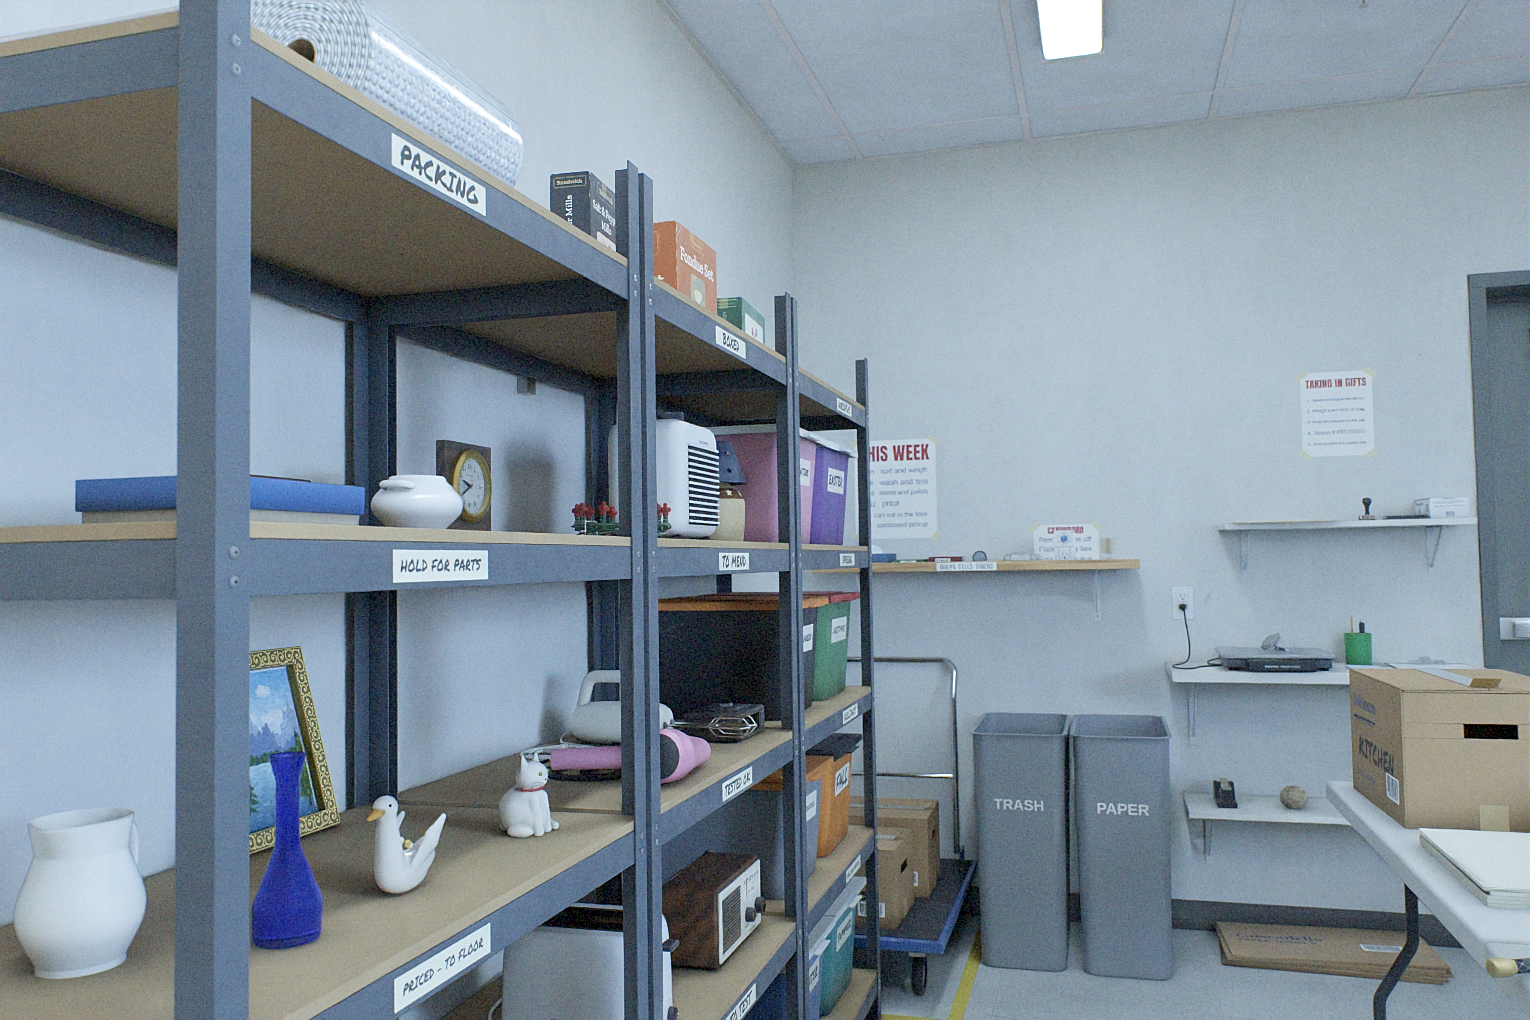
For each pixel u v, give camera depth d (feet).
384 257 5.069
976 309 13.677
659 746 5.497
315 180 4.050
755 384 8.115
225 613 2.809
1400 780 7.208
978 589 13.555
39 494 4.073
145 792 4.485
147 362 4.552
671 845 8.524
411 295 5.735
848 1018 9.384
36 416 4.070
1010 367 13.544
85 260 4.286
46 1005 3.099
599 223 6.065
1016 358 13.528
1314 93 12.303
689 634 8.514
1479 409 12.142
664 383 8.306
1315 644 12.534
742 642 8.411
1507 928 5.231
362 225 4.590
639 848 5.231
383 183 4.093
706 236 11.151
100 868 3.350
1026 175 13.571
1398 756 7.237
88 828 3.328
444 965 3.701
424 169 3.716
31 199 3.976
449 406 6.658
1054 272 13.442
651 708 5.414
